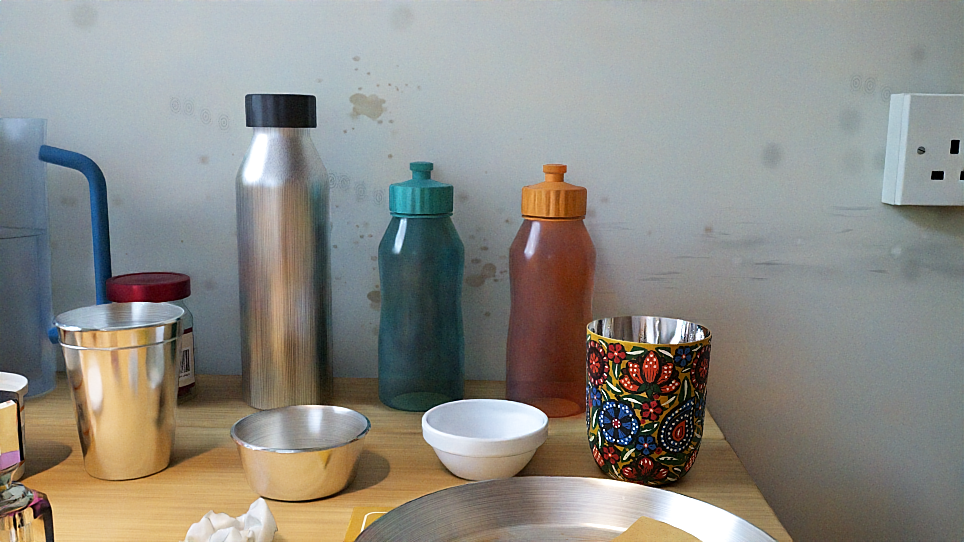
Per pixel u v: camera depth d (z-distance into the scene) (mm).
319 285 685
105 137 759
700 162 746
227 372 790
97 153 761
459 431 603
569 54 735
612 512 486
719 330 770
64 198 769
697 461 597
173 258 775
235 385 754
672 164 747
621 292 767
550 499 492
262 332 676
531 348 670
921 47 725
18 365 695
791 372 774
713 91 736
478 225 761
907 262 755
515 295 678
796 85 734
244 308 683
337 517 507
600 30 731
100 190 703
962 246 751
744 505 530
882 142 739
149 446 556
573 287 662
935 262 754
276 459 513
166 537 481
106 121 756
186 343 696
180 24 741
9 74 752
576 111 743
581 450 615
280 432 581
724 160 746
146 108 754
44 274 710
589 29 731
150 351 541
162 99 752
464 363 710
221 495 535
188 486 547
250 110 664
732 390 778
